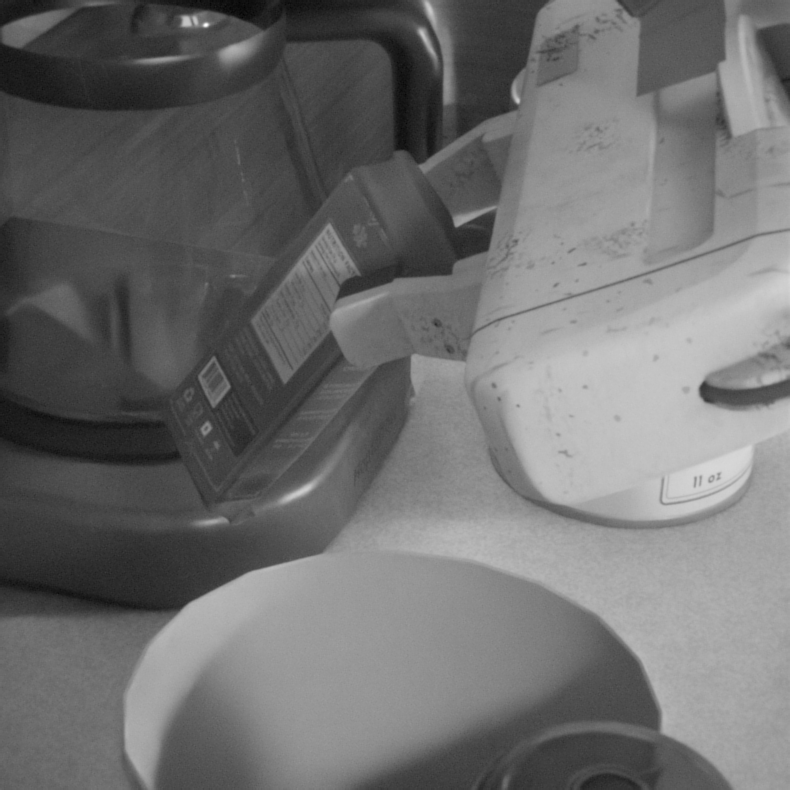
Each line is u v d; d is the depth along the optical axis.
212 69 0.583
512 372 0.395
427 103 0.646
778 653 0.599
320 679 0.521
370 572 0.519
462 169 0.517
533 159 0.470
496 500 0.670
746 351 0.388
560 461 0.402
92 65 0.573
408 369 0.702
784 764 0.554
